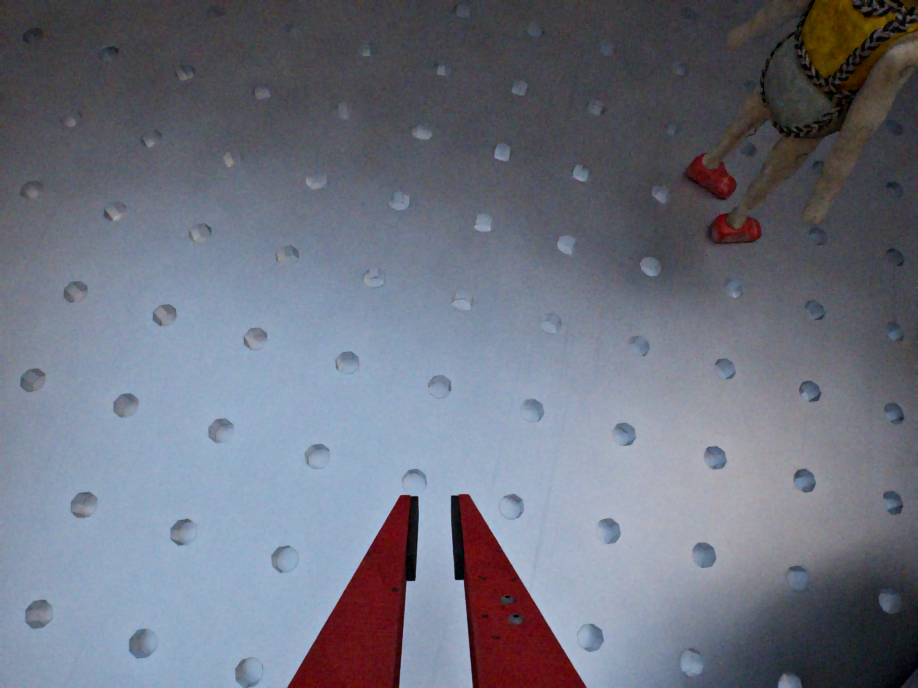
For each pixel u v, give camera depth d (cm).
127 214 36.3
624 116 41.5
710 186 39.9
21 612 29.3
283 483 32.2
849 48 25.7
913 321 38.5
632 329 36.6
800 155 31.4
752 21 32.3
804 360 37.0
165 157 37.7
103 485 31.4
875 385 36.8
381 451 33.2
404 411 34.0
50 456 31.7
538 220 38.4
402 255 36.9
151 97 39.0
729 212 38.4
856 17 25.0
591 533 32.7
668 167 40.5
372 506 32.2
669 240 38.8
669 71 43.1
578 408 34.8
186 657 29.3
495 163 39.5
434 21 42.8
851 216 40.6
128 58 39.8
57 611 29.4
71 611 29.5
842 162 28.6
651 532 33.0
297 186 37.8
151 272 35.3
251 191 37.4
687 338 36.8
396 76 41.0
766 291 38.2
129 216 36.3
